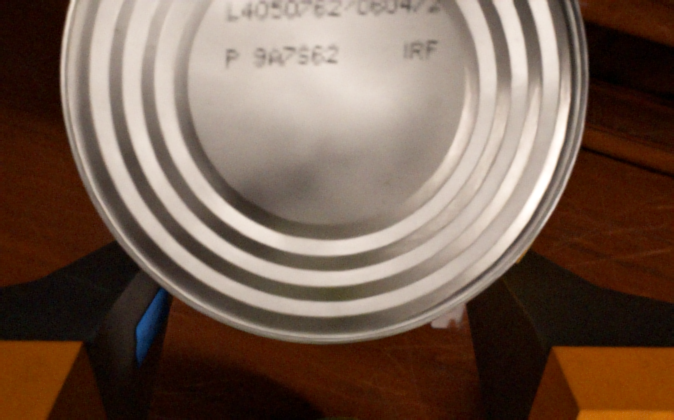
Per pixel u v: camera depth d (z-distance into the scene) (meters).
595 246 0.266
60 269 0.107
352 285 0.085
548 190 0.085
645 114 0.254
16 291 0.098
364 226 0.085
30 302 0.094
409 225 0.085
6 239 0.273
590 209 0.269
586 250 0.266
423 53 0.082
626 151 0.261
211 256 0.084
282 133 0.083
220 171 0.083
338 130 0.083
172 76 0.082
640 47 0.213
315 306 0.086
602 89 0.249
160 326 0.120
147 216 0.084
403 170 0.084
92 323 0.089
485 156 0.084
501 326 0.106
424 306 0.086
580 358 0.081
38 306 0.093
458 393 0.258
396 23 0.082
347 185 0.084
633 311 0.095
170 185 0.084
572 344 0.087
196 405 0.260
